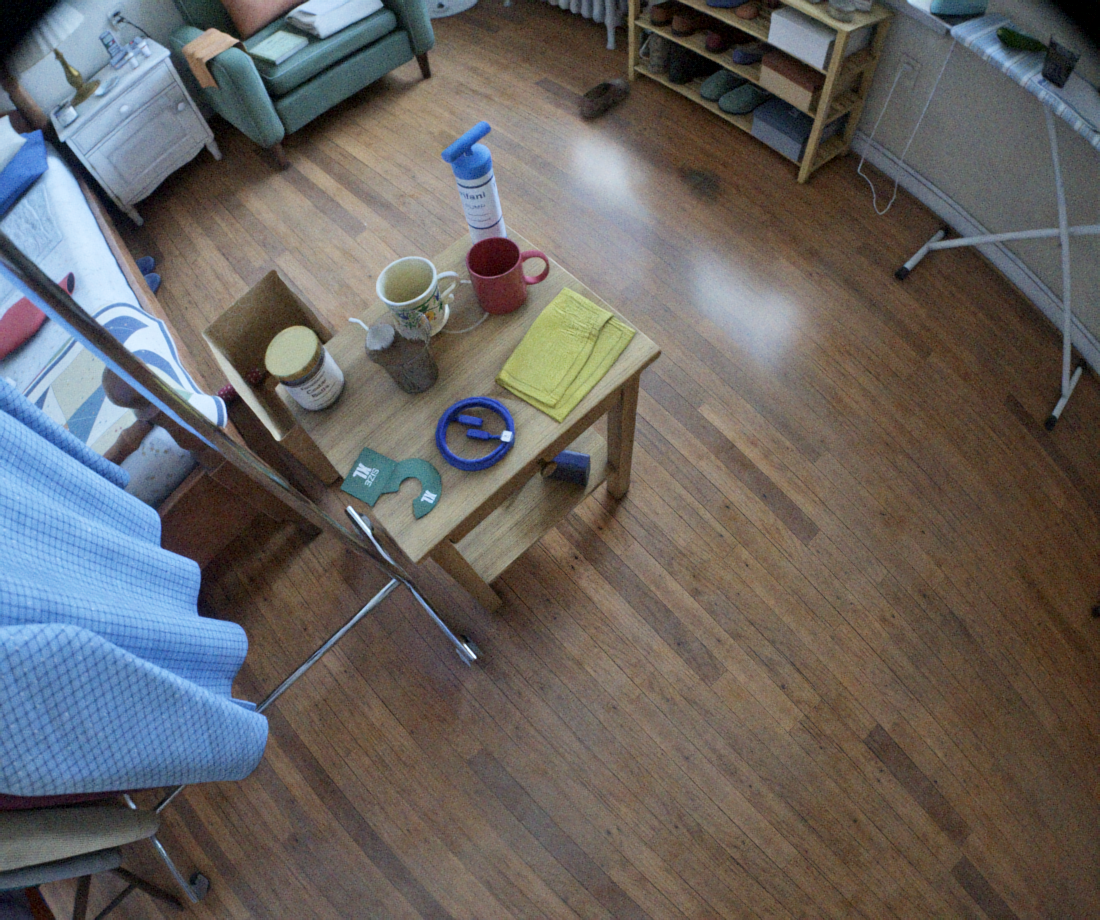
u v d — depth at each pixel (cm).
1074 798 124.9
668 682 144.0
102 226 153.8
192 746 60.3
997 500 148.9
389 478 91.7
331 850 137.9
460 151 77.7
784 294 168.5
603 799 138.0
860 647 142.5
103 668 45.6
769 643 144.6
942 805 130.0
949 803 129.9
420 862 136.3
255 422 169.0
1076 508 146.2
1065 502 146.9
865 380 160.2
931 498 150.5
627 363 94.3
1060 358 158.9
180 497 111.0
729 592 148.3
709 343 165.5
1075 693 132.8
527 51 207.5
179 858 138.0
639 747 140.6
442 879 135.0
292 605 154.4
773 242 173.7
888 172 177.1
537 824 137.4
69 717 41.7
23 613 43.5
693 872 131.9
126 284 144.2
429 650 149.5
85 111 141.6
